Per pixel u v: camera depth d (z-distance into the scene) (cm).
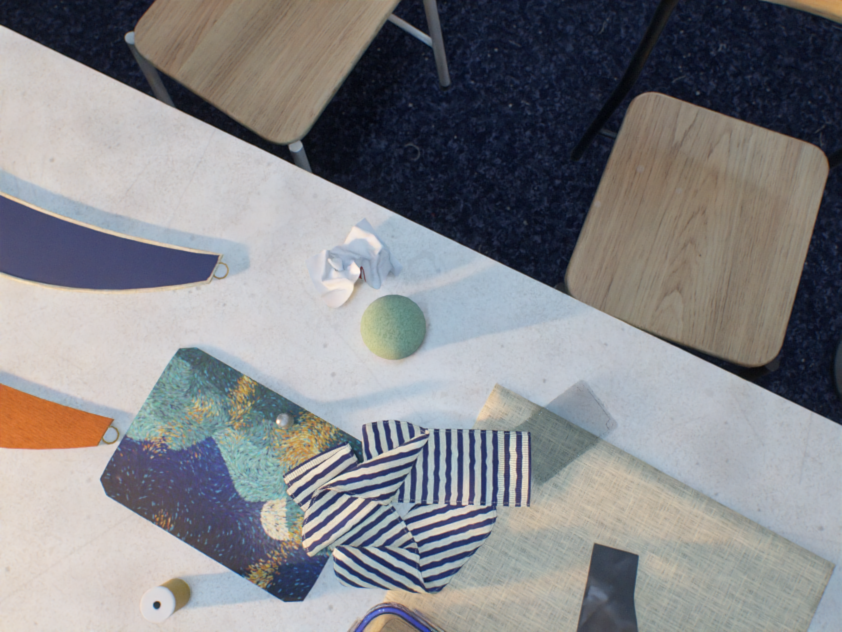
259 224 83.1
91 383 80.6
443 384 80.0
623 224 115.9
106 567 77.6
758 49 168.6
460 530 77.2
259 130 119.3
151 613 71.4
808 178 116.5
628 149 117.8
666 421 79.0
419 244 82.4
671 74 168.0
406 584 75.3
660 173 117.1
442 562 76.7
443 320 81.0
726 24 169.7
